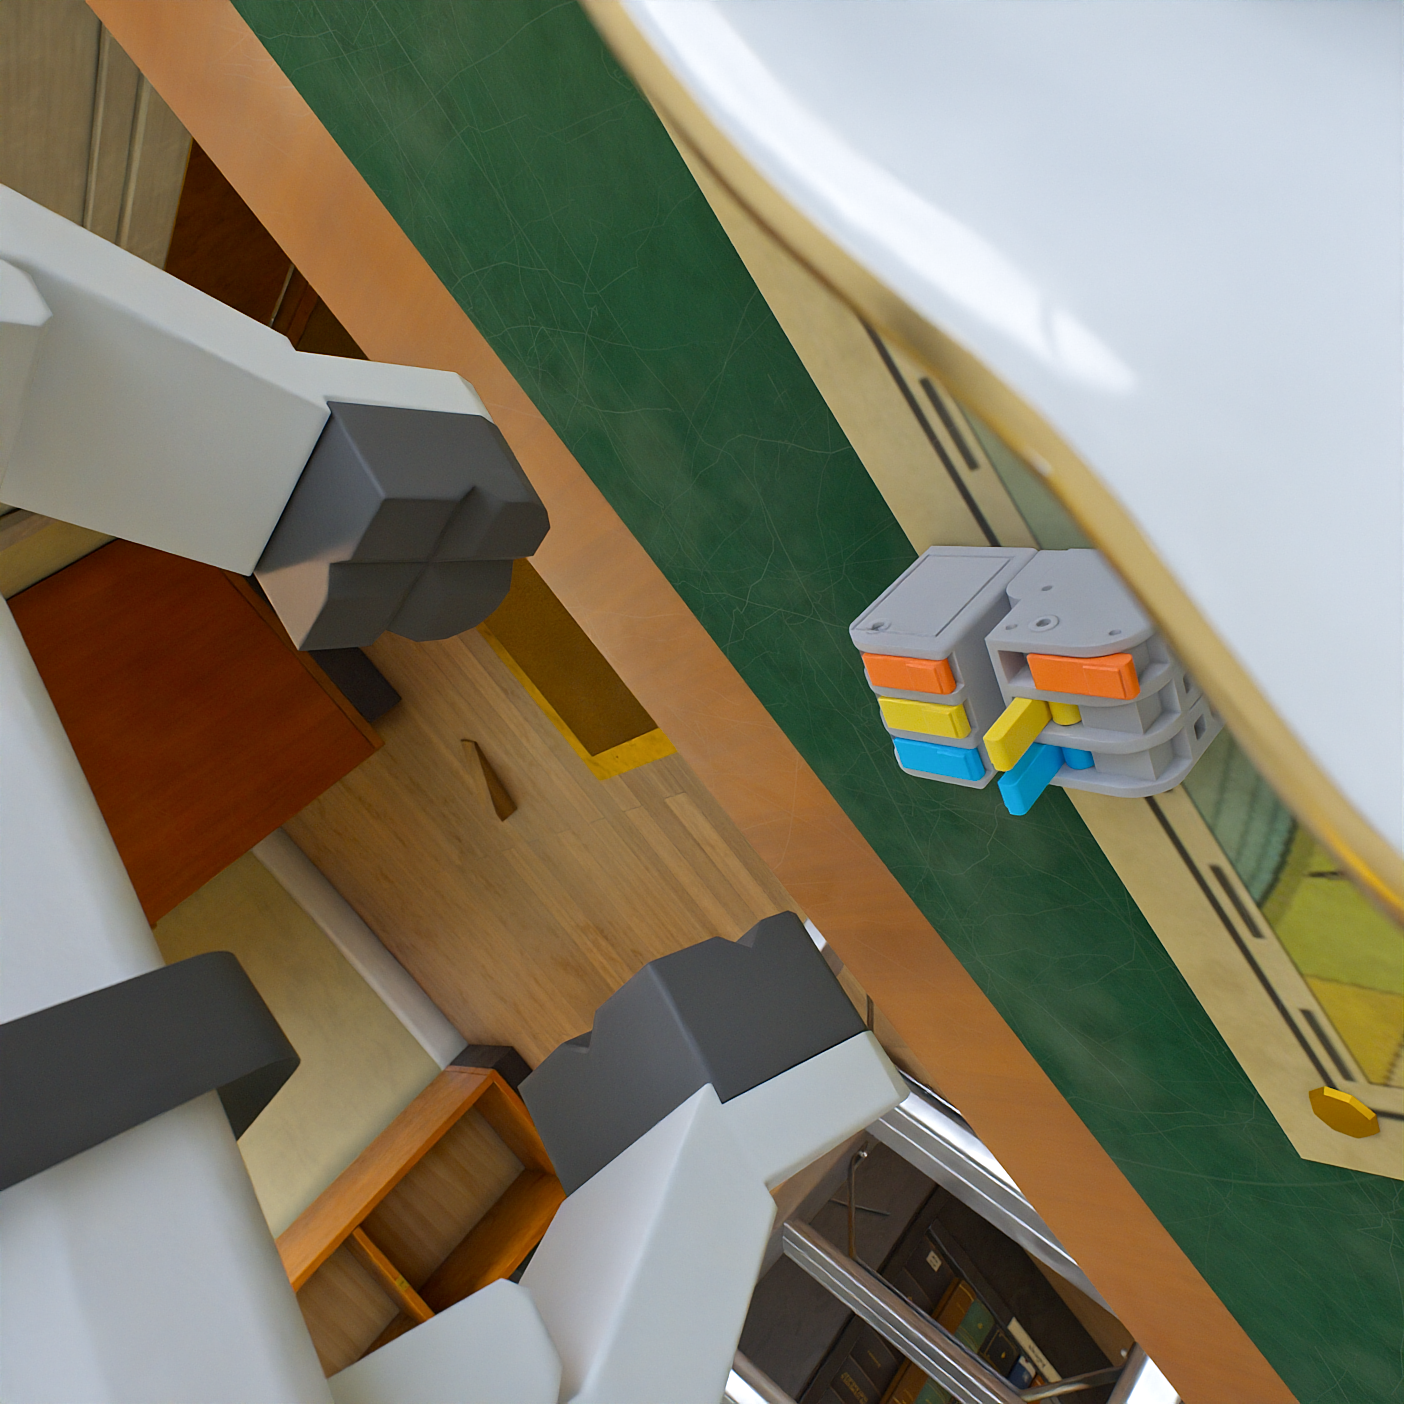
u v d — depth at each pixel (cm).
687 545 20.0
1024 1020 22.2
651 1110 7.8
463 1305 5.7
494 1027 298.3
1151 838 17.2
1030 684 14.1
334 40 18.3
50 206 102.6
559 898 217.1
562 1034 265.4
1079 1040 21.4
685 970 7.8
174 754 188.8
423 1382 5.4
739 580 19.7
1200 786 16.0
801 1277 176.2
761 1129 7.4
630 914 200.3
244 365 8.9
